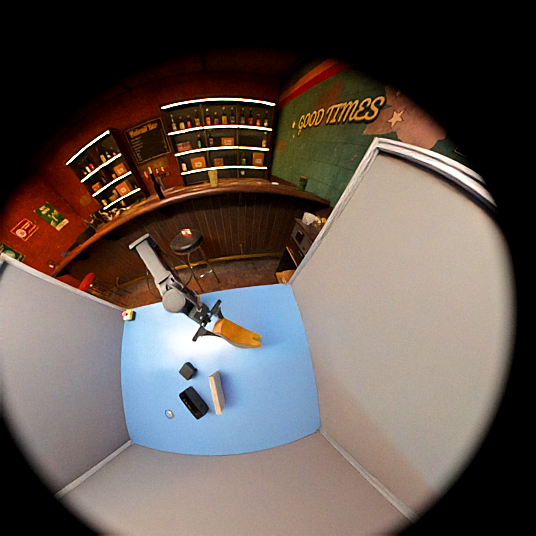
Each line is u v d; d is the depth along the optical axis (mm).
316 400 418
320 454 216
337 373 314
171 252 1201
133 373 405
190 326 530
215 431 351
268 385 450
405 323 107
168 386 412
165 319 534
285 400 423
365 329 210
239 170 1219
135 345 464
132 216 468
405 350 103
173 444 291
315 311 443
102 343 321
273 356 500
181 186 1275
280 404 416
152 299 1336
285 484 136
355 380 230
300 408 406
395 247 101
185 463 224
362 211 137
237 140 714
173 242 741
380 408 128
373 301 181
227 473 201
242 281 1487
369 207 117
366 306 203
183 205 704
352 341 256
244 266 1587
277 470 199
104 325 351
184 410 377
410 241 70
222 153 943
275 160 1025
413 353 86
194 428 346
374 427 123
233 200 784
